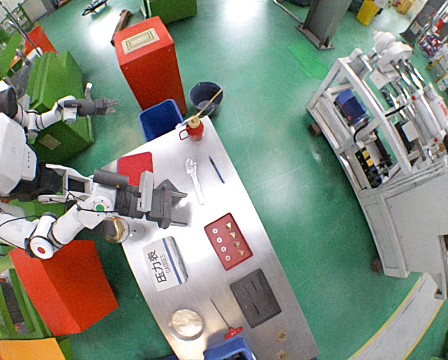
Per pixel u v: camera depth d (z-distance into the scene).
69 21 2.535
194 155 0.849
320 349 1.262
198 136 0.823
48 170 0.660
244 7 2.466
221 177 0.817
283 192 1.663
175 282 0.636
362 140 1.593
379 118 1.032
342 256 1.519
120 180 0.437
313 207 1.636
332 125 1.718
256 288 0.707
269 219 1.599
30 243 0.333
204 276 0.719
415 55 2.845
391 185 1.118
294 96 1.950
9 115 0.389
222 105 1.874
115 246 1.484
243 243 0.755
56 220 0.425
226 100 1.892
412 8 3.968
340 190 1.687
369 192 1.392
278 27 2.329
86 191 0.892
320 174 1.721
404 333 1.205
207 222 0.776
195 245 0.750
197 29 2.230
